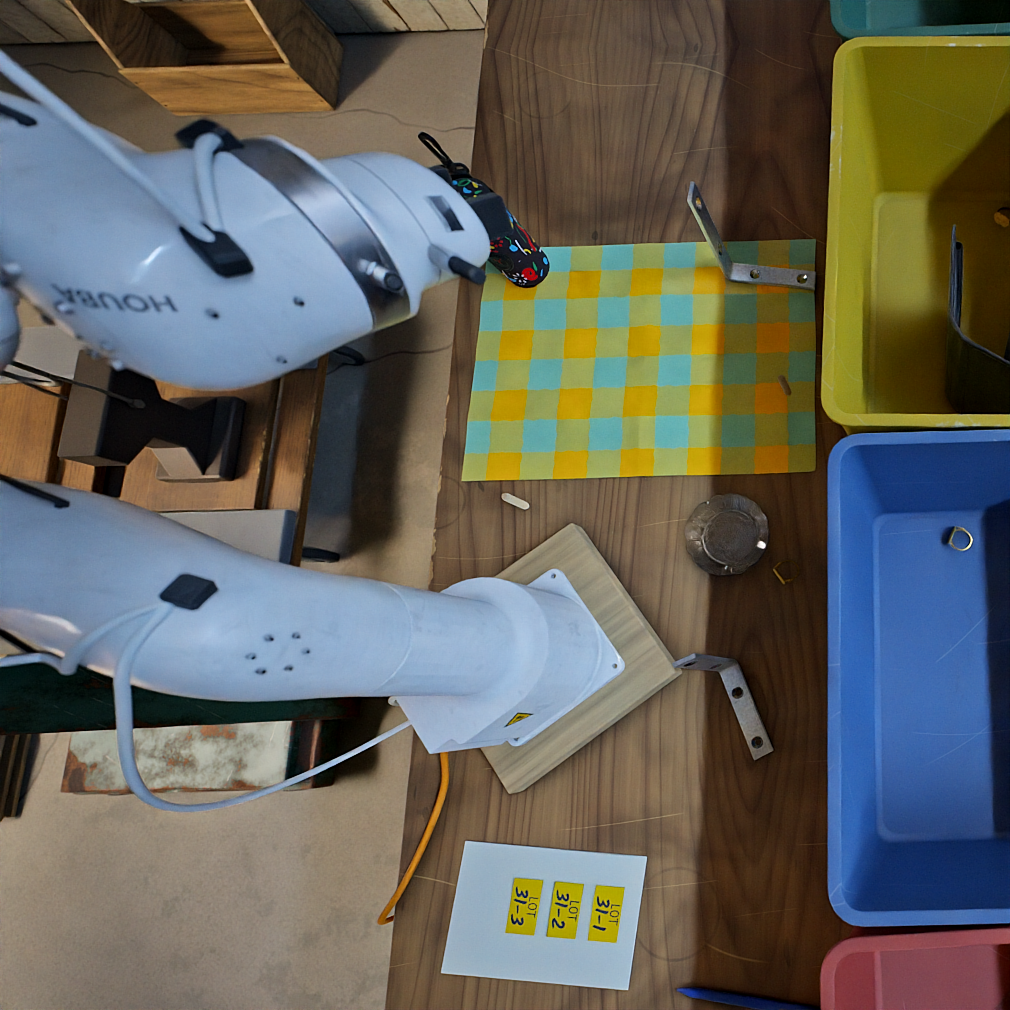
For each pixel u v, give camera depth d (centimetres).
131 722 26.6
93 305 20.1
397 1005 50.1
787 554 55.6
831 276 44.4
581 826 52.1
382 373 152.3
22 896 133.9
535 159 62.3
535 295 59.6
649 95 63.4
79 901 133.6
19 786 137.1
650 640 52.8
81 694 91.5
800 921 50.8
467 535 56.2
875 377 57.7
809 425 57.4
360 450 149.2
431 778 52.9
